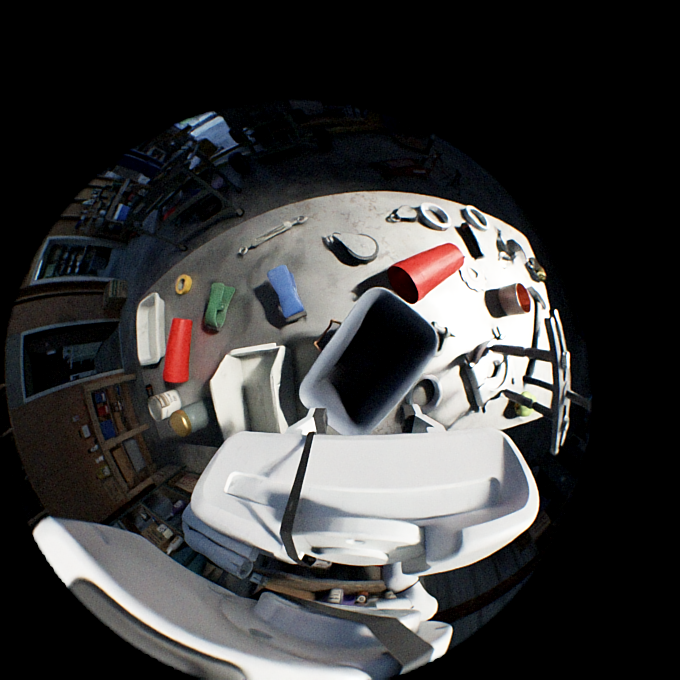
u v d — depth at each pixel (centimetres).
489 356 22.6
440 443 7.1
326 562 93.3
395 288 28.5
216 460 10.3
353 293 31.7
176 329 39.4
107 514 126.6
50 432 66.3
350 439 9.6
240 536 5.8
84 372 247.8
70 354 168.9
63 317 77.4
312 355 37.9
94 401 152.4
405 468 6.8
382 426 37.4
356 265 29.6
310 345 37.4
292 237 31.0
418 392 33.0
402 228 23.0
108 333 198.2
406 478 6.3
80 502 86.8
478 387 25.7
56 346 95.0
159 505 205.1
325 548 5.2
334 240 28.9
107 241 101.5
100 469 134.4
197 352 46.8
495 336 22.3
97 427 132.9
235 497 7.6
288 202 87.8
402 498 5.8
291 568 120.8
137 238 138.6
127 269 159.7
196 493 8.1
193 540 6.3
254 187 86.2
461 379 28.7
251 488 8.3
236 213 94.2
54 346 89.4
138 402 213.6
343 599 57.5
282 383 32.8
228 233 34.1
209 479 8.9
